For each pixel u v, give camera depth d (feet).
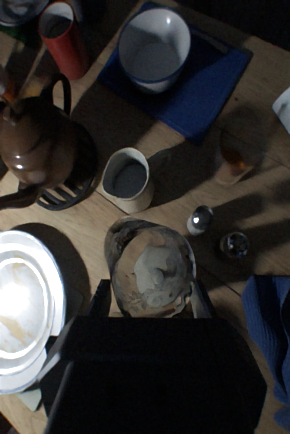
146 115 1.443
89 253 1.347
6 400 1.276
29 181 1.128
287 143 1.279
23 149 1.003
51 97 1.130
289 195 1.230
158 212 1.326
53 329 1.216
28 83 1.633
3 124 1.016
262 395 0.303
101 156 1.442
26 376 1.192
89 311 0.443
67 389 0.268
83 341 0.325
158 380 0.276
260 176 1.271
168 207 1.322
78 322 0.361
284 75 1.349
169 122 1.389
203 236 1.264
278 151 1.279
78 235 1.376
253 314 1.099
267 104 1.335
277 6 4.179
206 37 1.397
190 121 1.369
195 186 1.318
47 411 0.341
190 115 1.375
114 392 0.254
